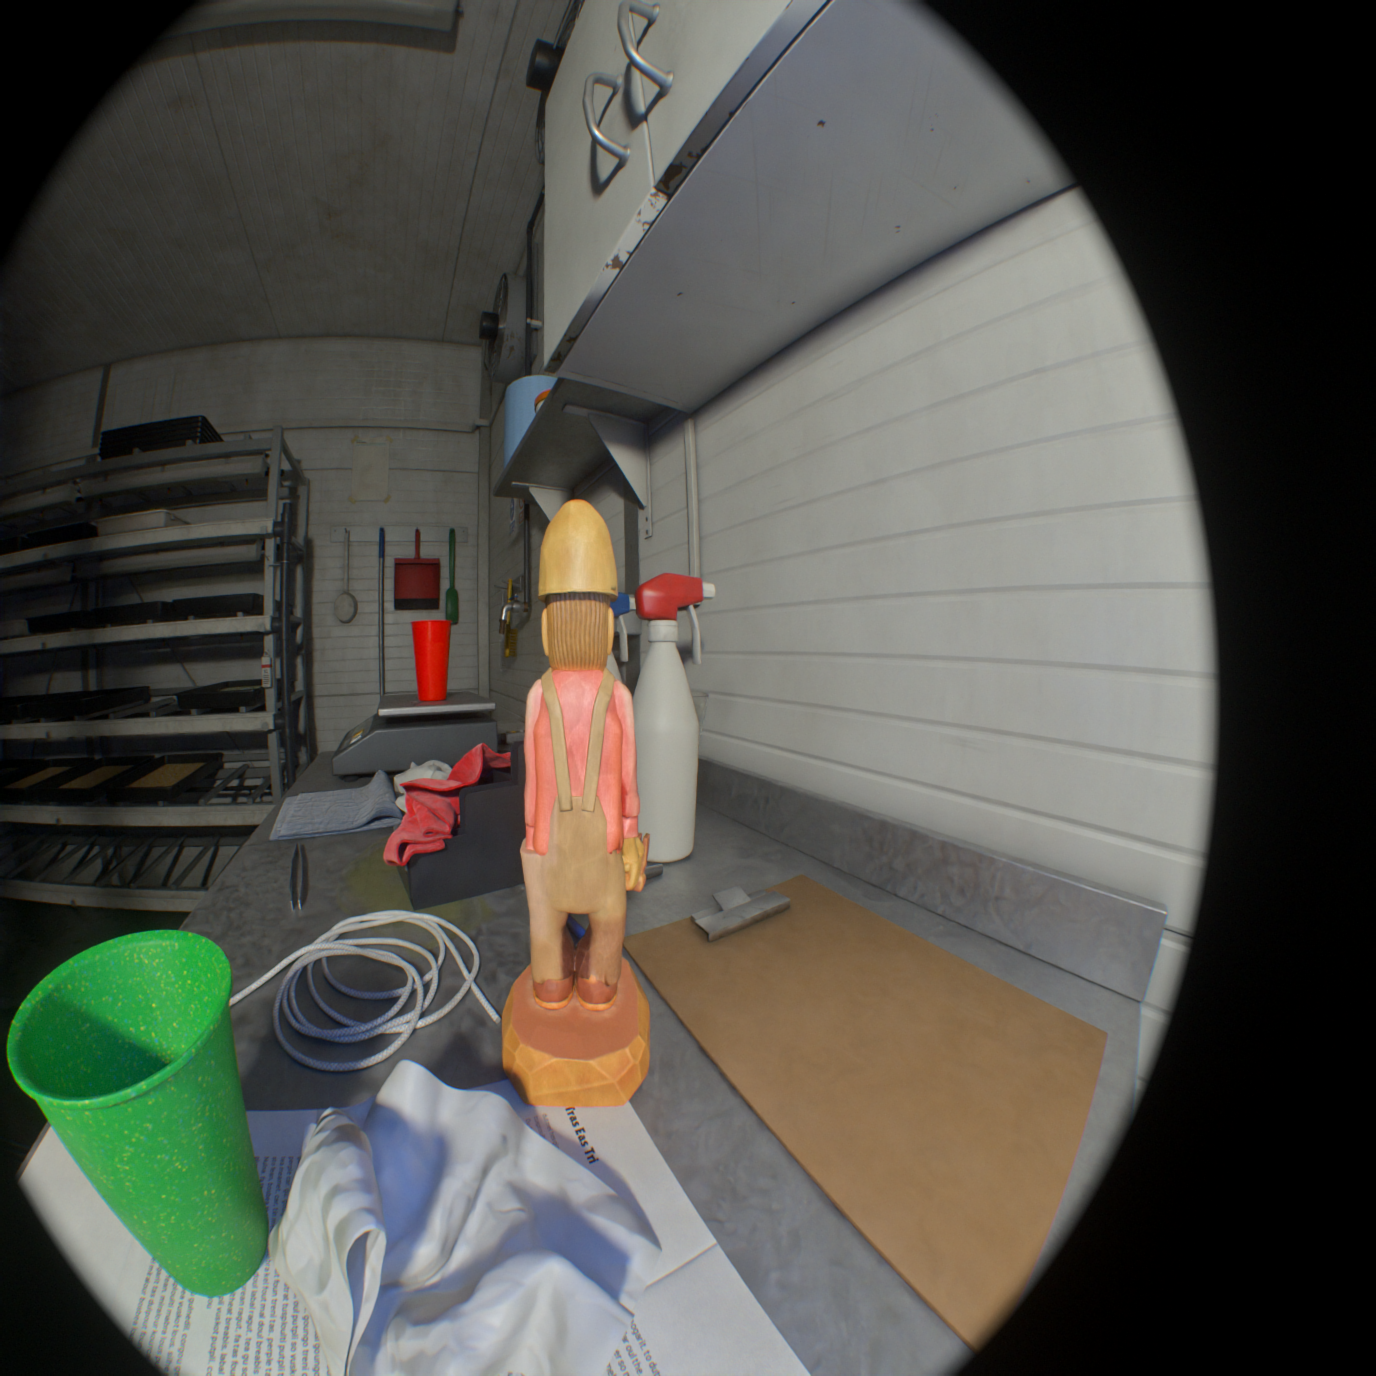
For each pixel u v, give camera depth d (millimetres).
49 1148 79
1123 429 127
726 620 617
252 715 1389
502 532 1992
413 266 1598
